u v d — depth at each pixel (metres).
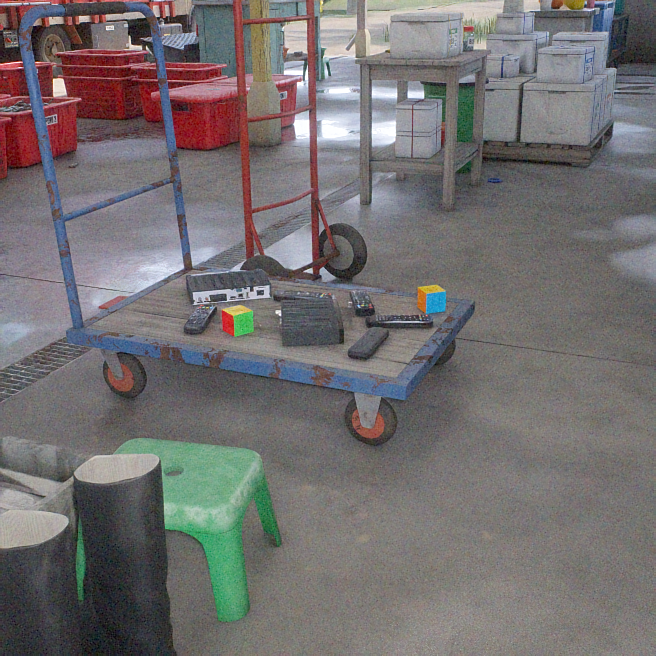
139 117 6.943
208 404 2.225
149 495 1.209
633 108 7.016
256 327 2.210
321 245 3.132
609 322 2.713
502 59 5.194
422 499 1.807
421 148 4.062
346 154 5.373
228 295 2.380
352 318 2.260
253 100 5.567
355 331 2.176
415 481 1.871
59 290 3.066
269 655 1.397
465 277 3.139
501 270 3.209
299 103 7.609
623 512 1.755
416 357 2.021
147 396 2.273
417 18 3.821
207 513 1.428
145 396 2.273
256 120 2.687
